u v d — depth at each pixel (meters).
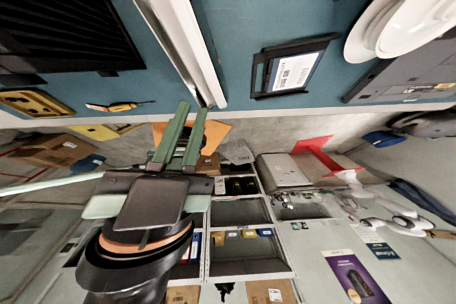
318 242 1.345
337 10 0.144
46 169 1.209
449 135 1.047
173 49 0.095
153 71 0.195
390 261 1.201
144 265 0.051
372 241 1.336
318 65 0.200
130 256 0.053
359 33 0.159
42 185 0.209
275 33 0.160
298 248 1.306
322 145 1.787
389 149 1.554
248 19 0.147
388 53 0.149
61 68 0.083
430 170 1.261
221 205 1.736
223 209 1.686
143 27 0.148
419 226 0.784
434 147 1.226
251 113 0.295
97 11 0.114
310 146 1.719
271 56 0.179
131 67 0.153
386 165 1.596
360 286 1.072
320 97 0.260
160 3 0.087
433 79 0.211
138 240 0.055
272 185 1.530
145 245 0.052
